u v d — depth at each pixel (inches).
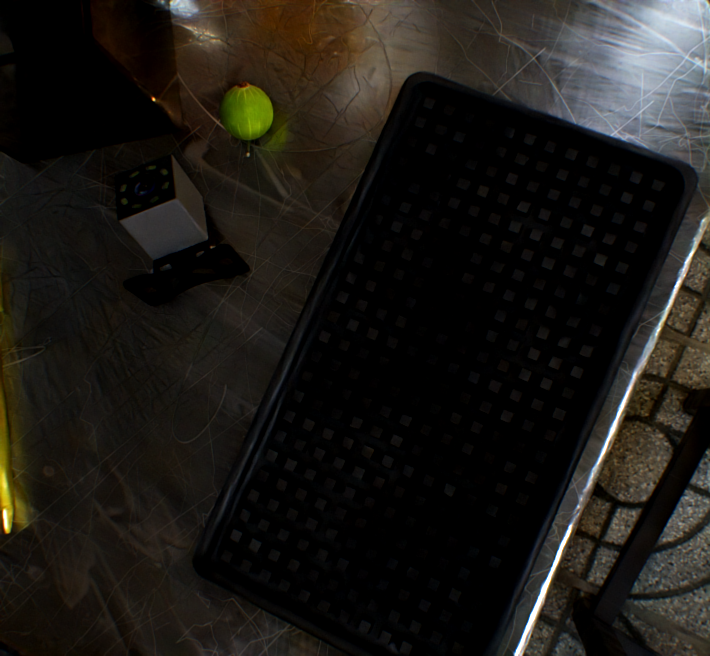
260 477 11.87
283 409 12.09
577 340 11.46
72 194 13.28
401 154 12.25
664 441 45.39
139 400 12.64
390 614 11.30
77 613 12.39
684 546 44.55
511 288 11.71
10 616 12.58
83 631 12.34
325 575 11.68
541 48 12.19
